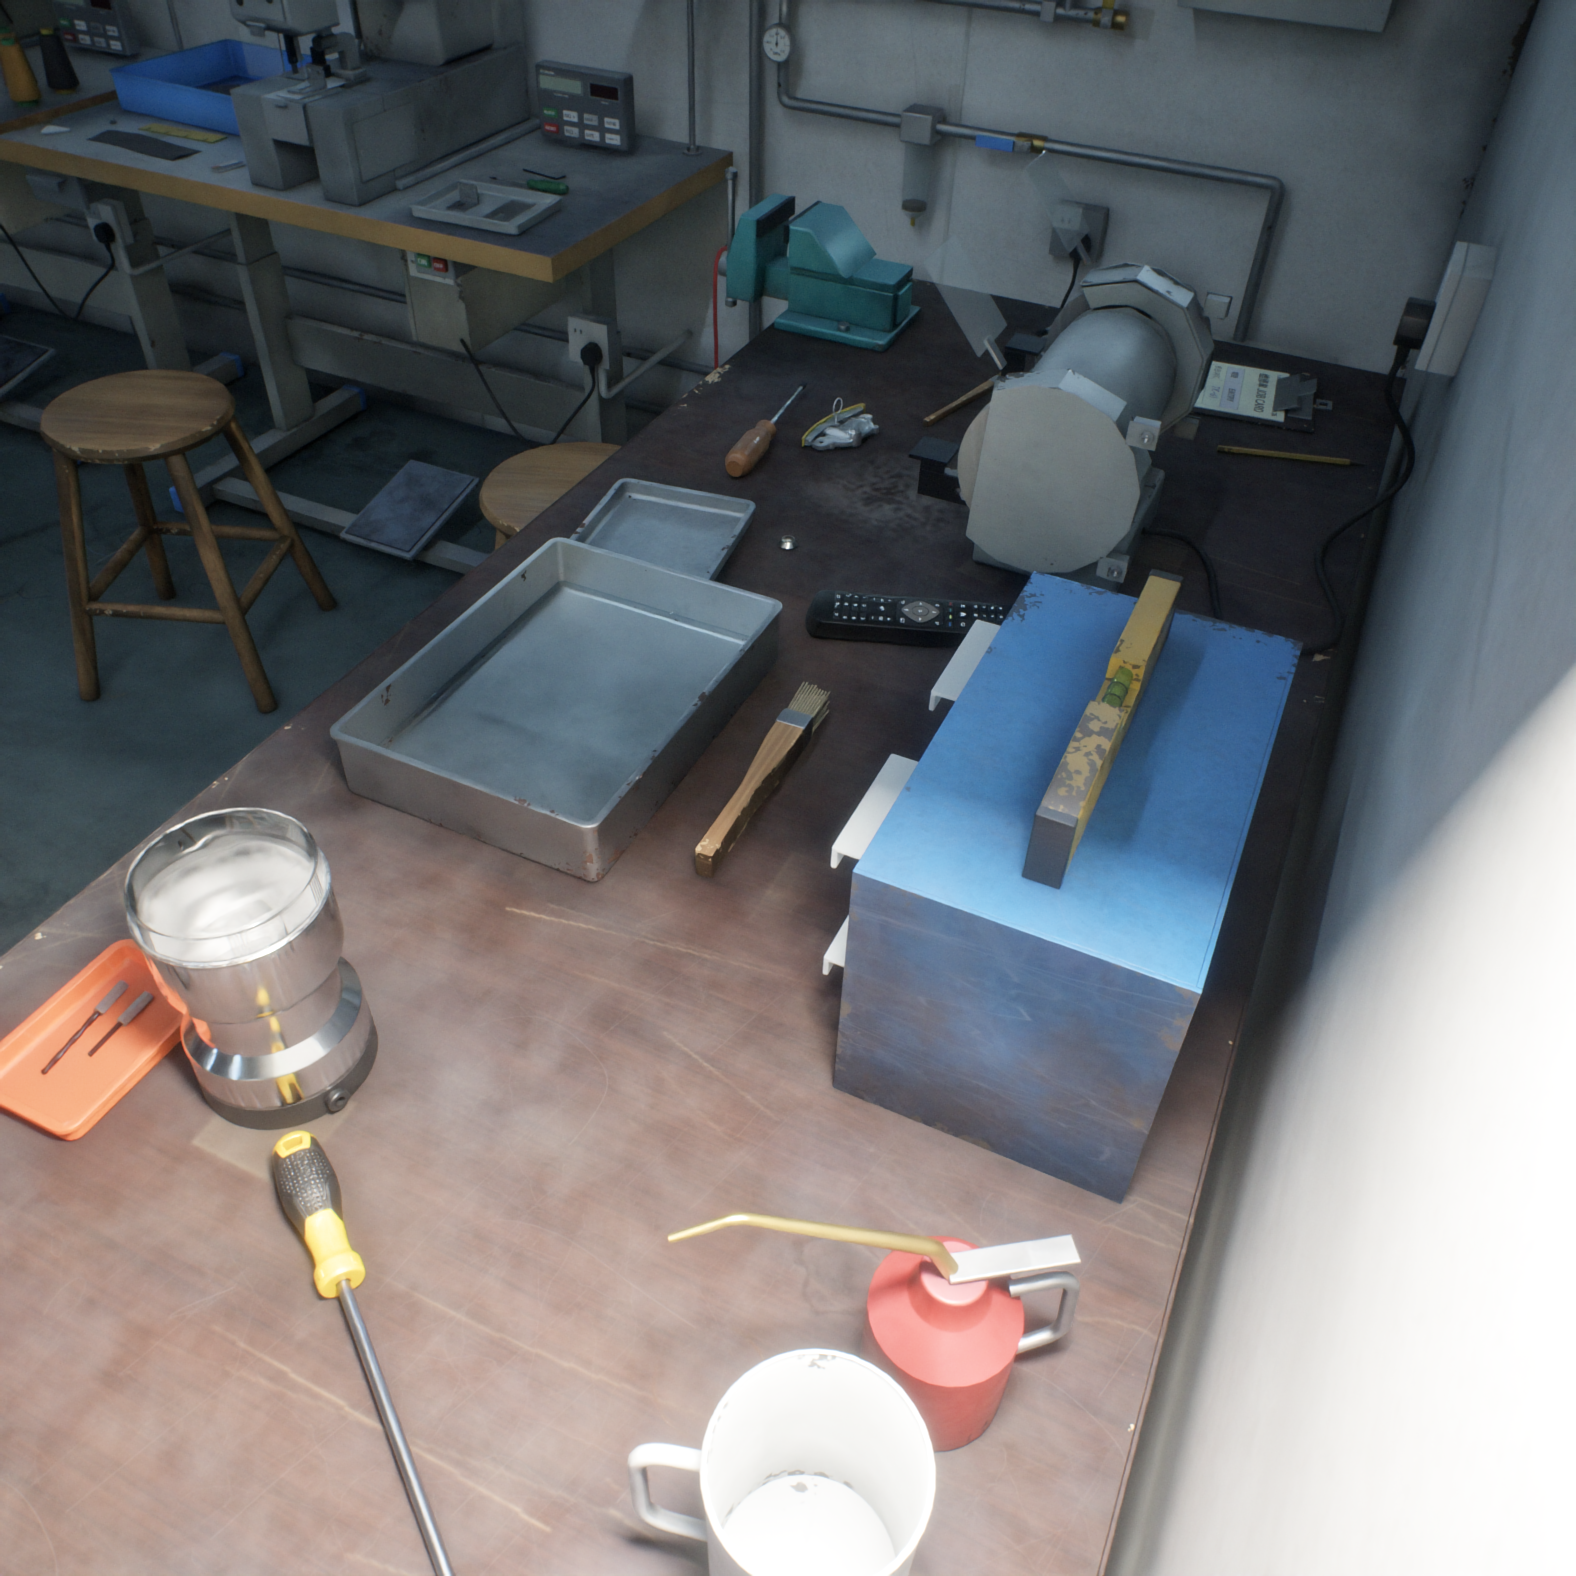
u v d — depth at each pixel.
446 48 2.291
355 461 3.074
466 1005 0.838
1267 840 0.977
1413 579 0.928
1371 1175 0.424
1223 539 1.300
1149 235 2.296
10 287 3.655
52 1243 0.709
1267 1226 0.608
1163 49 2.116
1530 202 0.992
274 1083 0.739
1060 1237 0.606
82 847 2.107
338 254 3.090
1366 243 2.159
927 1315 0.597
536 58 2.584
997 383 1.327
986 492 1.122
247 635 2.295
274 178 2.216
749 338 2.711
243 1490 0.620
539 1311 0.690
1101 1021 0.663
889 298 1.587
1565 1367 0.223
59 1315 0.680
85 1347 0.668
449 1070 0.801
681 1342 0.680
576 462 2.087
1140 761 0.747
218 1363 0.664
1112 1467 0.641
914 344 1.625
